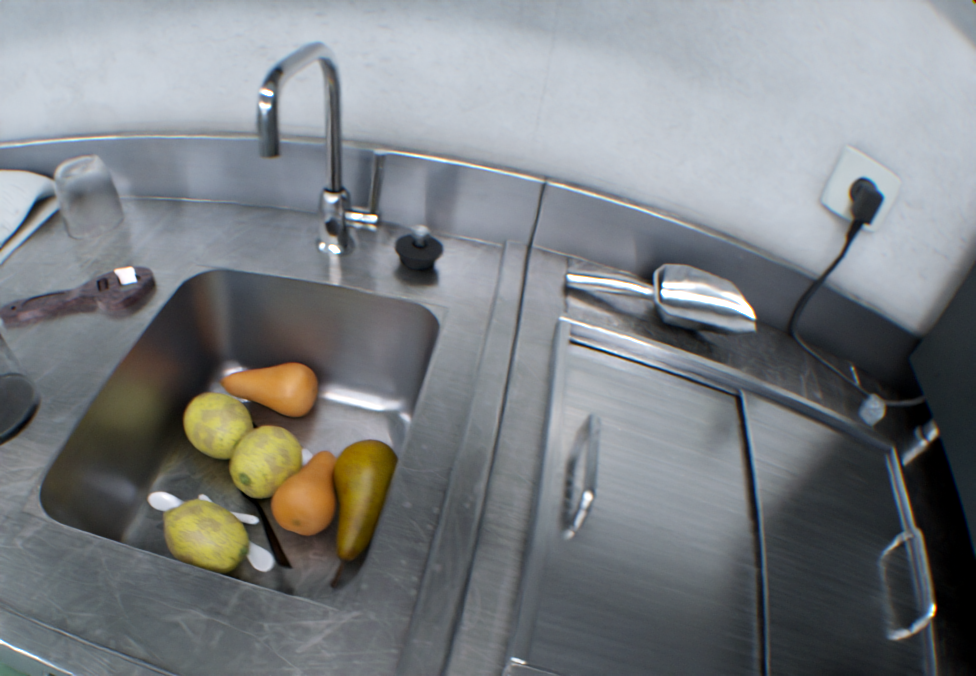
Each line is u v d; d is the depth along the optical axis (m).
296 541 0.637
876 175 0.346
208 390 0.741
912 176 0.320
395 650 0.399
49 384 0.537
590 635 0.386
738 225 0.501
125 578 0.430
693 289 0.547
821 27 0.256
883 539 0.403
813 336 0.543
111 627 0.411
